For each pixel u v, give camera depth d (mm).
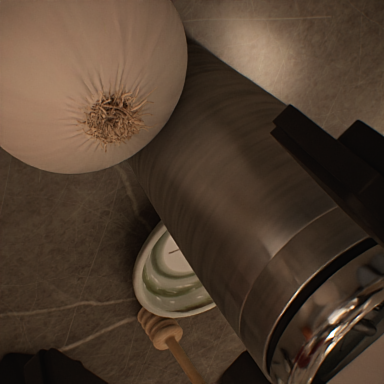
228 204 273
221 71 327
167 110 287
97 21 251
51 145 268
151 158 316
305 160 137
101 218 401
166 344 459
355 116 449
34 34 249
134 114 263
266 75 392
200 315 505
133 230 419
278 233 255
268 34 374
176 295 453
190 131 301
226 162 282
